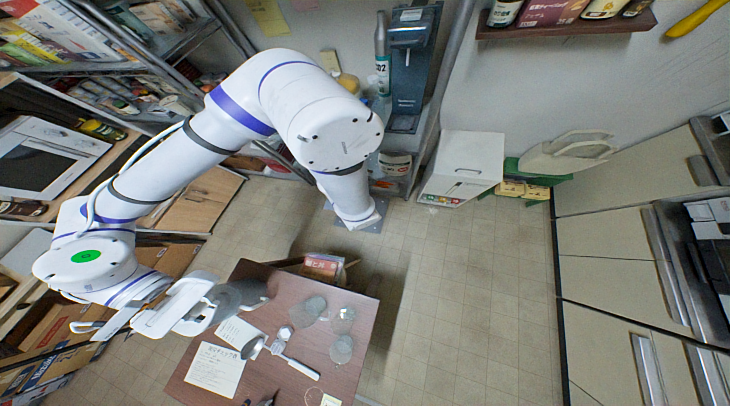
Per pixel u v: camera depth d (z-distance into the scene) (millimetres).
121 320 350
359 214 644
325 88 193
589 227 1001
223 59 931
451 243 1339
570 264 1049
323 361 620
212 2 680
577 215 1087
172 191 370
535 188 1184
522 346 1039
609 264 865
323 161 229
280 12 663
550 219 1308
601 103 737
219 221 1744
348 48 739
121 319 349
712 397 514
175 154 308
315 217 1605
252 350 654
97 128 976
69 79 961
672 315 621
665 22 488
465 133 970
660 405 607
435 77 780
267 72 225
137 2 740
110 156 1023
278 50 246
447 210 1452
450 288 1216
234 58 910
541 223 1306
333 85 203
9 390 1042
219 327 716
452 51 349
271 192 1802
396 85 673
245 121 285
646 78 621
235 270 811
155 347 1335
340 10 618
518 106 831
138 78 1021
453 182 959
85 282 317
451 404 981
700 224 650
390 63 696
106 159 1016
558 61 627
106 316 1190
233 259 1548
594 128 858
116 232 379
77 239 338
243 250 1571
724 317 571
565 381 939
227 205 1815
